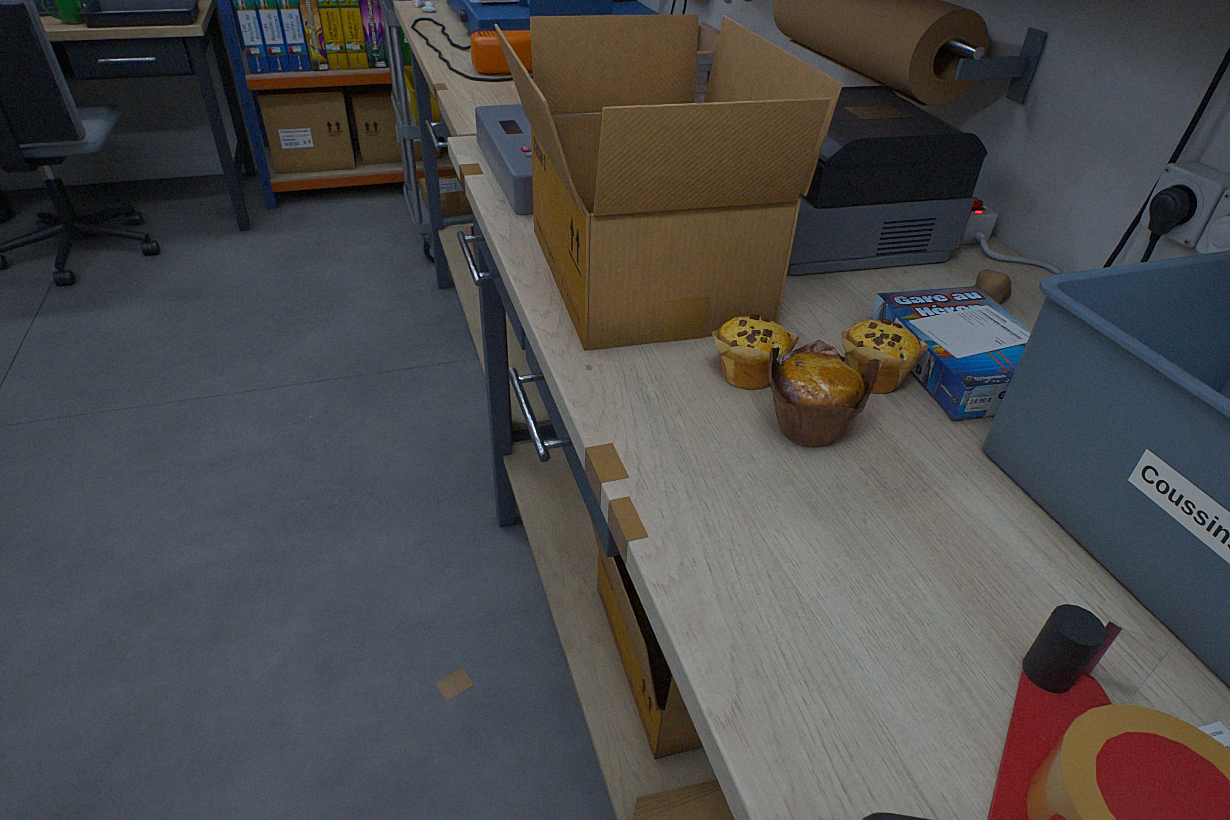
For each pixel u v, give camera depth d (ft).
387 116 10.654
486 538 5.978
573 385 2.529
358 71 9.945
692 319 2.725
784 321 2.899
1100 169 3.024
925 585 1.917
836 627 1.807
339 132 10.469
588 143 3.245
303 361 7.763
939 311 2.720
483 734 4.716
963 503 2.154
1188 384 1.656
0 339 7.883
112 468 6.443
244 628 5.253
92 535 5.857
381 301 8.747
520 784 4.482
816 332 2.845
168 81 10.630
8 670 4.936
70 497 6.162
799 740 1.582
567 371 2.591
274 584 5.556
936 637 1.795
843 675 1.706
